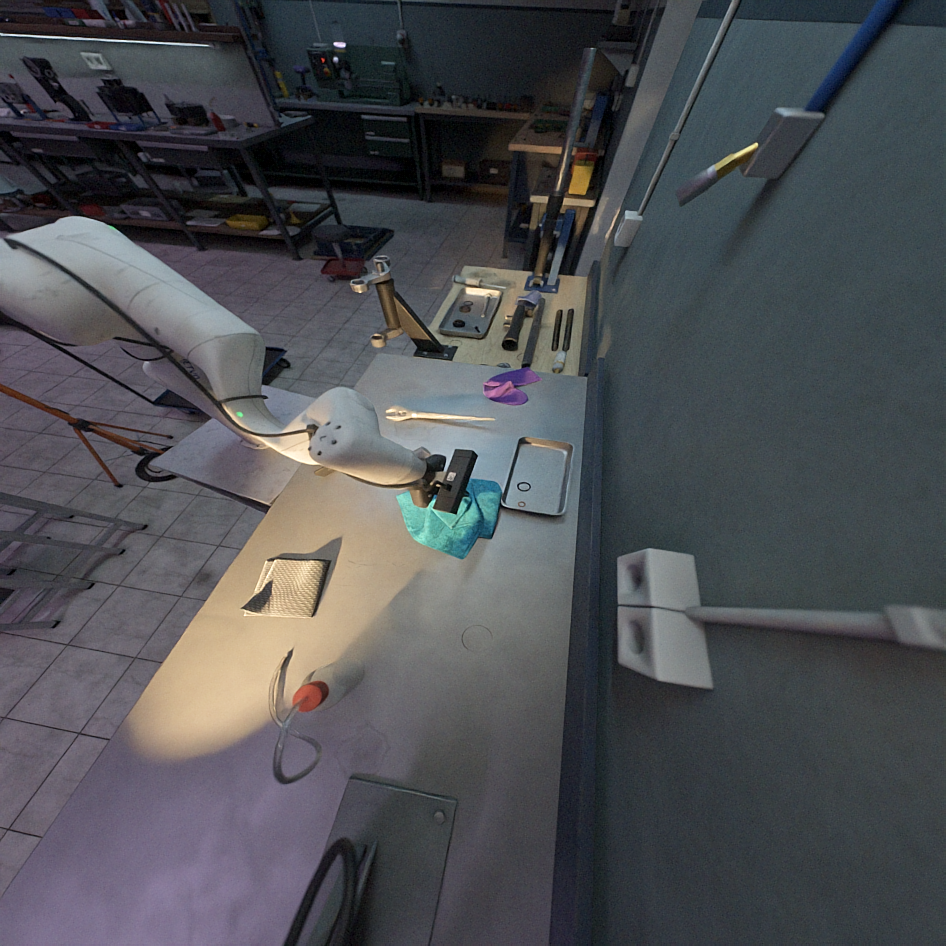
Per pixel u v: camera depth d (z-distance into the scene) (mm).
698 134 596
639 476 483
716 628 268
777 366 273
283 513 623
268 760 420
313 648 494
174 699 454
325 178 3161
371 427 359
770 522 242
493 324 1184
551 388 848
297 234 2994
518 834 388
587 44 3105
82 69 2383
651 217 767
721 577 276
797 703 193
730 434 310
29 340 2279
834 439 211
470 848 380
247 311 2559
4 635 1236
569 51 3159
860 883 149
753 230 355
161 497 1592
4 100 2373
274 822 388
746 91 452
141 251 296
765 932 181
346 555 578
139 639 1239
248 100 2402
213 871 365
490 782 413
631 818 313
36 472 1657
